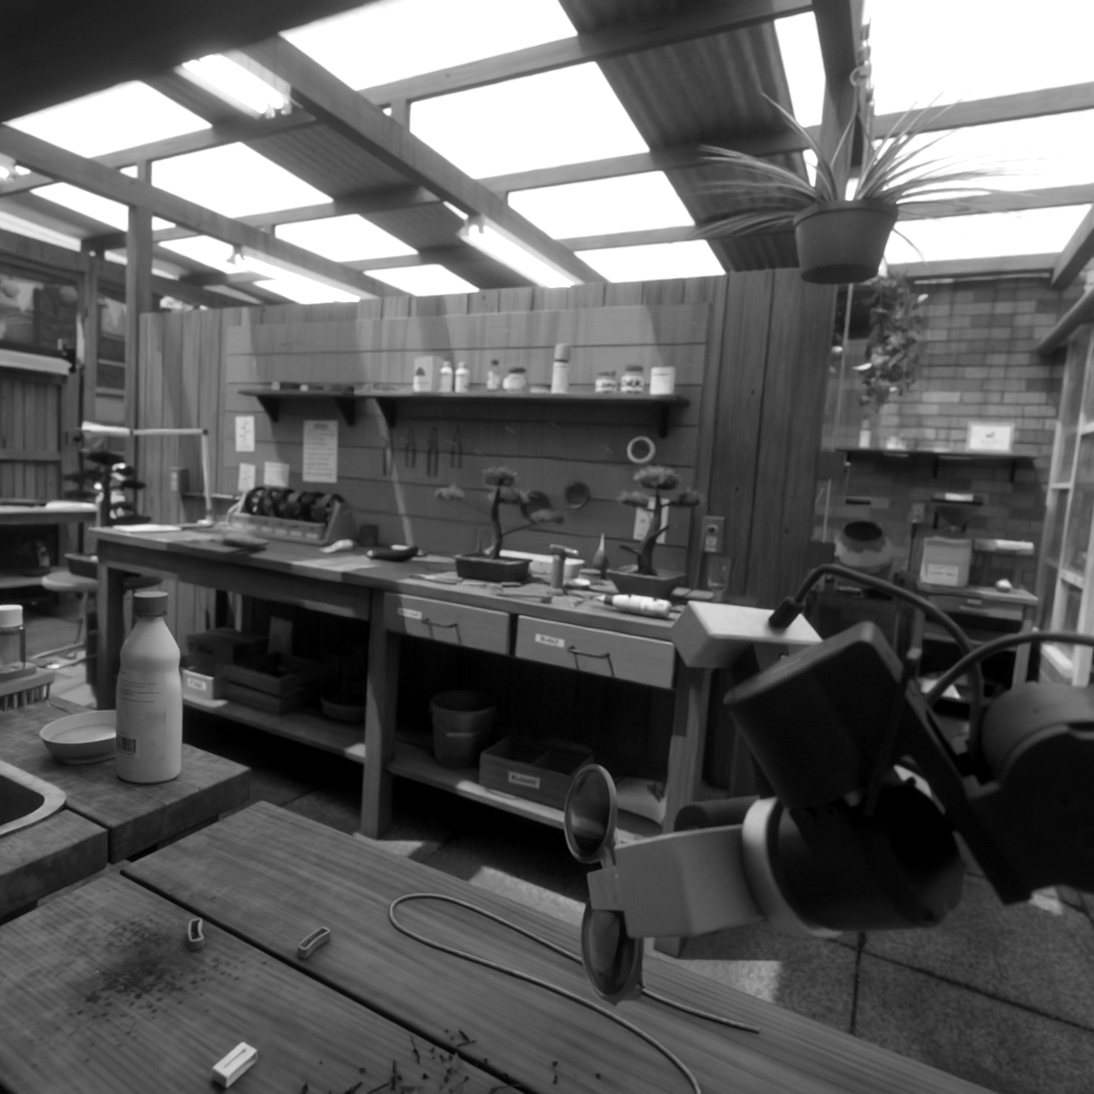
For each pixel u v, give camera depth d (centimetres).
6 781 71.1
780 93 266.7
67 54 15.3
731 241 407.1
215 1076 39.9
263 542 253.2
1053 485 387.9
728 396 222.5
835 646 28.9
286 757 274.4
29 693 95.4
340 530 279.1
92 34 14.5
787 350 213.7
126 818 65.7
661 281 230.9
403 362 279.3
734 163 323.0
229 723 304.8
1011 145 284.9
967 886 216.0
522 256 369.4
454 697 235.7
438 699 230.8
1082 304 296.4
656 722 239.5
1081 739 23.3
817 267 170.3
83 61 15.6
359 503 293.9
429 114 304.7
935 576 369.2
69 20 14.1
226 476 331.7
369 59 270.0
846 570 34.7
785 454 215.5
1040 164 297.9
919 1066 44.6
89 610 489.1
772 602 219.6
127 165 364.6
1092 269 381.6
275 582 233.2
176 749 73.7
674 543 231.0
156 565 262.5
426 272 516.9
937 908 26.8
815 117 278.6
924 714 28.0
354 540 286.7
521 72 254.4
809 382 209.7
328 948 51.6
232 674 263.2
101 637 282.4
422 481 277.9
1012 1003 167.2
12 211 475.2
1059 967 180.9
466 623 195.3
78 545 522.7
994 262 390.1
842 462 206.8
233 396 326.6
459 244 454.4
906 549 430.4
